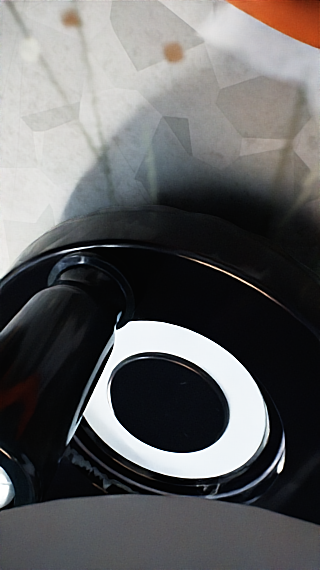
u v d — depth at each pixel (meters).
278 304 0.211
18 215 0.258
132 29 0.220
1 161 0.251
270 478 0.244
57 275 0.218
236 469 0.252
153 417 0.249
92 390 0.196
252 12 0.190
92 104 0.234
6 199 0.257
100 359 0.198
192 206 0.241
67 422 0.183
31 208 0.256
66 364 0.187
